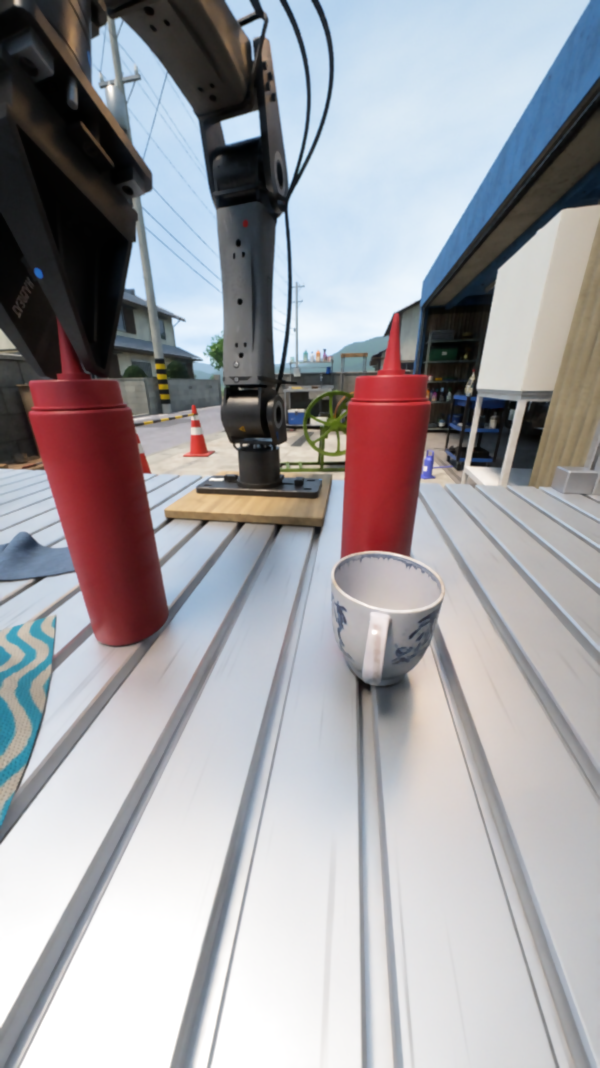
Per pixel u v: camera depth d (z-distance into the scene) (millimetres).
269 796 145
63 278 157
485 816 147
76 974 102
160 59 280
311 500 471
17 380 2544
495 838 140
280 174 388
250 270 393
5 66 124
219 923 119
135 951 106
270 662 215
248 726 175
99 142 155
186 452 5112
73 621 256
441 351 6144
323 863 124
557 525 411
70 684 201
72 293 174
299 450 5120
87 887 123
